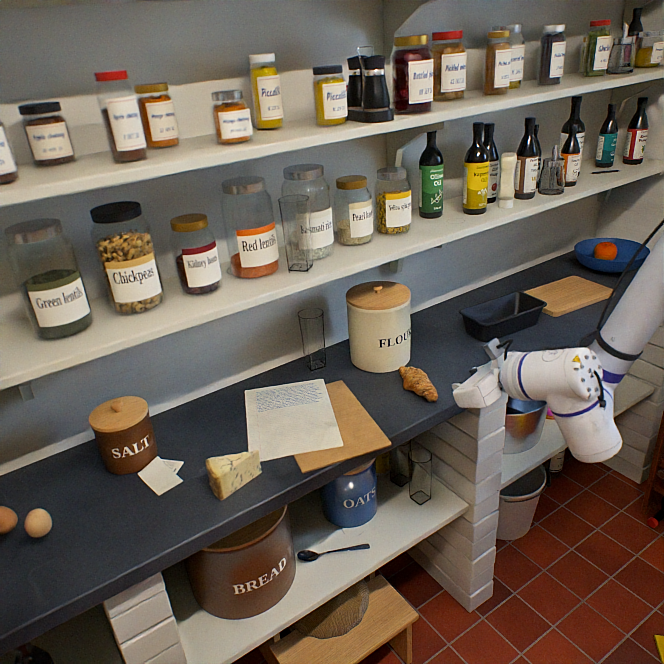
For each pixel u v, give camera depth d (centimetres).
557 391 110.9
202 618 143.7
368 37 144.2
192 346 146.2
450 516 167.2
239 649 135.7
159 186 127.8
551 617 187.0
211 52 124.3
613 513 223.4
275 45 131.6
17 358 105.3
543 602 192.0
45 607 97.9
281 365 163.3
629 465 236.8
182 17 118.8
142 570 104.9
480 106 139.3
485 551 182.3
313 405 143.8
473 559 179.7
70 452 135.1
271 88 123.0
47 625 97.7
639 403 223.9
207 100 127.3
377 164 159.1
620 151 212.6
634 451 232.7
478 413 154.4
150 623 114.7
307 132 121.1
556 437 194.6
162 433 138.9
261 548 134.9
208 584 137.7
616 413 205.2
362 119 127.0
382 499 175.0
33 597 99.9
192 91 124.9
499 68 146.1
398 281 178.9
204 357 149.2
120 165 103.0
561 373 109.1
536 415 181.6
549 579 199.5
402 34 149.4
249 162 137.8
